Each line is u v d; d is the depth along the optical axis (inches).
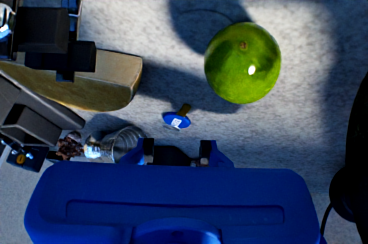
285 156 12.32
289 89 7.68
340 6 4.80
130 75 7.42
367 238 3.48
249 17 5.66
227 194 6.73
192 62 7.56
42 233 4.97
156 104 10.36
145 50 7.50
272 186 7.05
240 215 6.28
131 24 6.64
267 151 12.23
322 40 5.72
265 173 7.47
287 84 7.49
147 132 13.27
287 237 5.65
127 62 7.61
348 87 6.92
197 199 6.53
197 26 6.26
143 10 6.12
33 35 3.07
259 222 6.12
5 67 7.92
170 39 6.88
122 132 13.41
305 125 9.34
